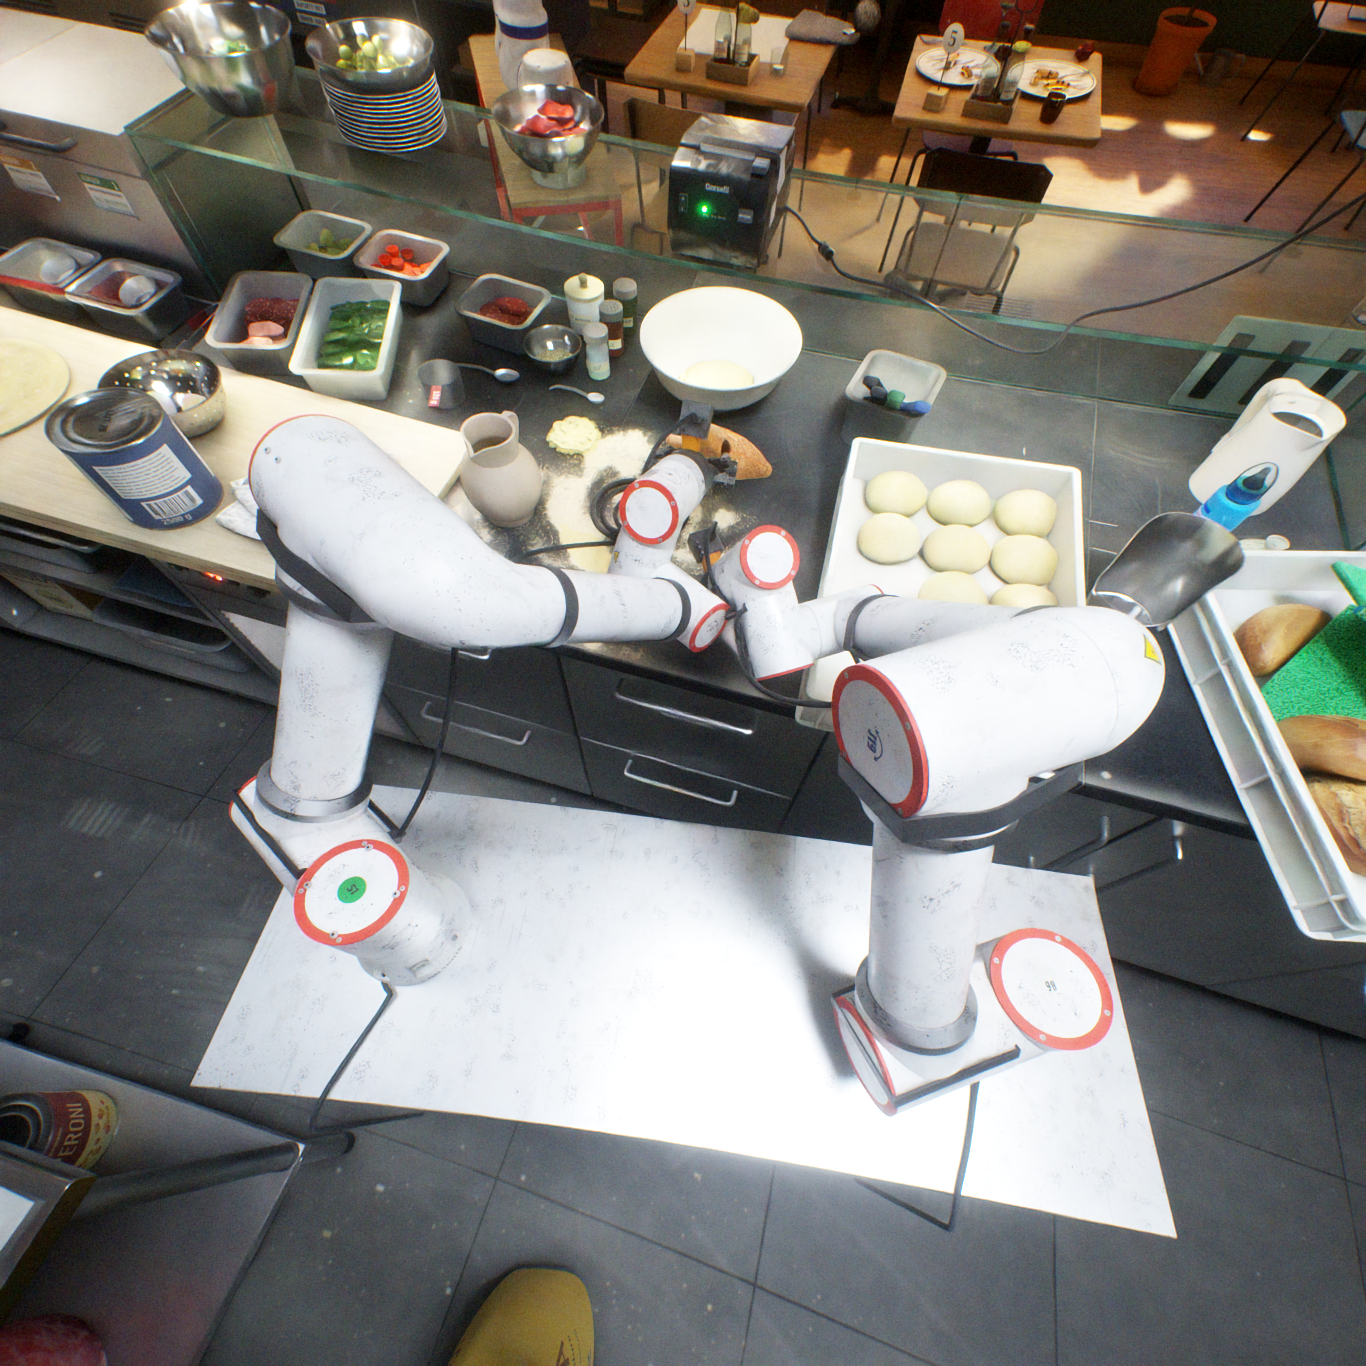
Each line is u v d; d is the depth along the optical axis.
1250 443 1.187
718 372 1.433
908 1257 1.451
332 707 0.659
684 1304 1.405
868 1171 0.783
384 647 0.651
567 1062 0.826
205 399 1.212
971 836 0.461
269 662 1.643
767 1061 0.832
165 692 2.087
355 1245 1.442
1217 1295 1.445
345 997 0.860
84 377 1.341
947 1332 1.399
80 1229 1.238
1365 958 1.246
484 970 0.877
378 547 0.502
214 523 1.172
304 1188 1.487
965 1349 1.389
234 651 1.854
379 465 0.545
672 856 0.958
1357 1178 1.553
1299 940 1.262
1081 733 0.433
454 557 0.514
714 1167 1.512
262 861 1.832
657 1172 1.506
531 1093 0.810
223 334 1.378
